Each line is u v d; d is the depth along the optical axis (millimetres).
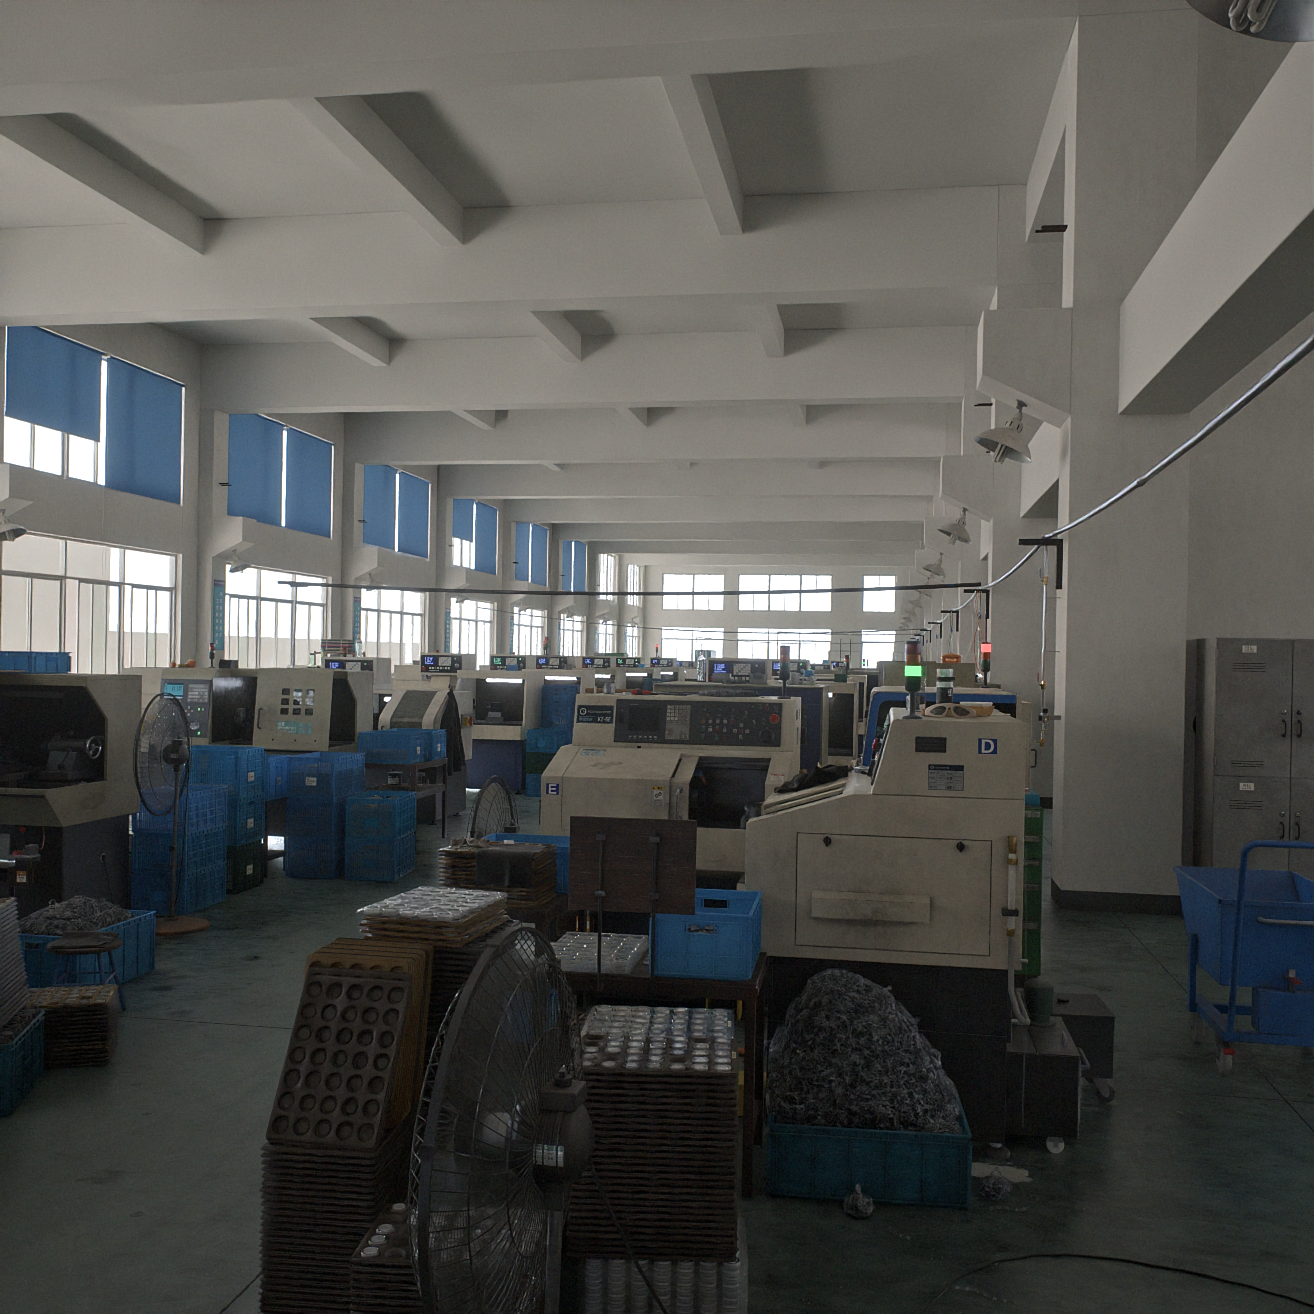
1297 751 7830
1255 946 4931
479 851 4902
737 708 6061
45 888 6909
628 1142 3031
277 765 9229
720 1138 3020
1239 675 7887
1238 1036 4896
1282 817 7844
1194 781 8399
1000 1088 4103
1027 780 7475
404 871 9112
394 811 8854
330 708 9980
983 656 8099
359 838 8862
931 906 4111
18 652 7172
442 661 14759
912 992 4151
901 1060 3827
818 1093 3781
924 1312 3108
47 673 7303
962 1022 4124
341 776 8997
